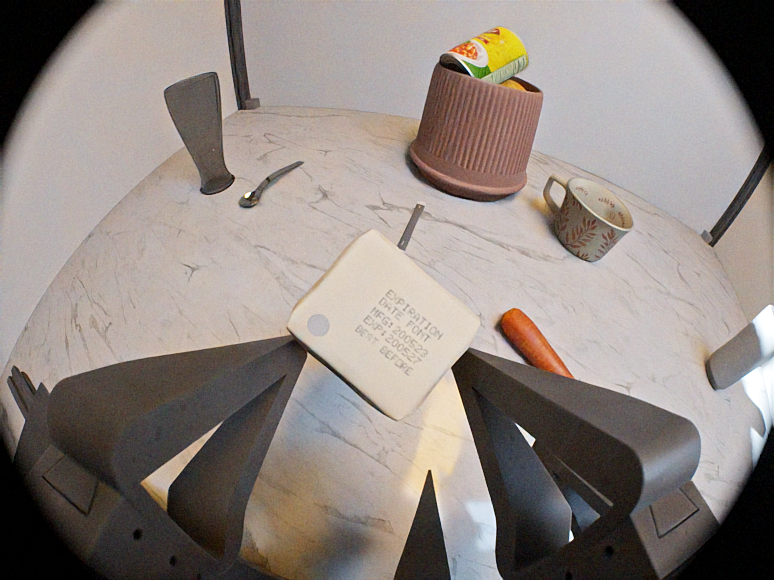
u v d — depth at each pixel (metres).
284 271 0.306
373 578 0.143
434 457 0.206
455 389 0.241
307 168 0.432
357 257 0.073
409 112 0.583
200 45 0.397
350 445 0.208
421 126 0.388
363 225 0.356
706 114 0.278
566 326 0.286
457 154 0.356
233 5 0.381
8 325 0.174
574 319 0.292
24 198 0.176
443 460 0.204
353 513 0.176
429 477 0.112
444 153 0.366
